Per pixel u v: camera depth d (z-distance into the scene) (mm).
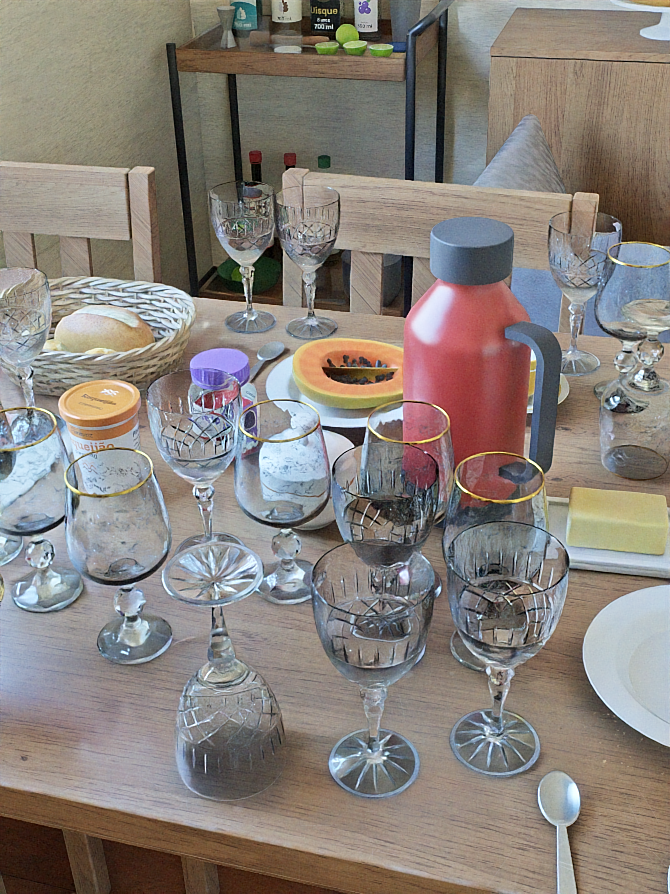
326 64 2484
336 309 2797
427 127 2932
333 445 1019
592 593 952
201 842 765
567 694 853
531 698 850
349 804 769
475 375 939
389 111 2937
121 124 2633
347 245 1475
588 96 2377
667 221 2470
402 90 2899
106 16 2498
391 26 2781
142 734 828
